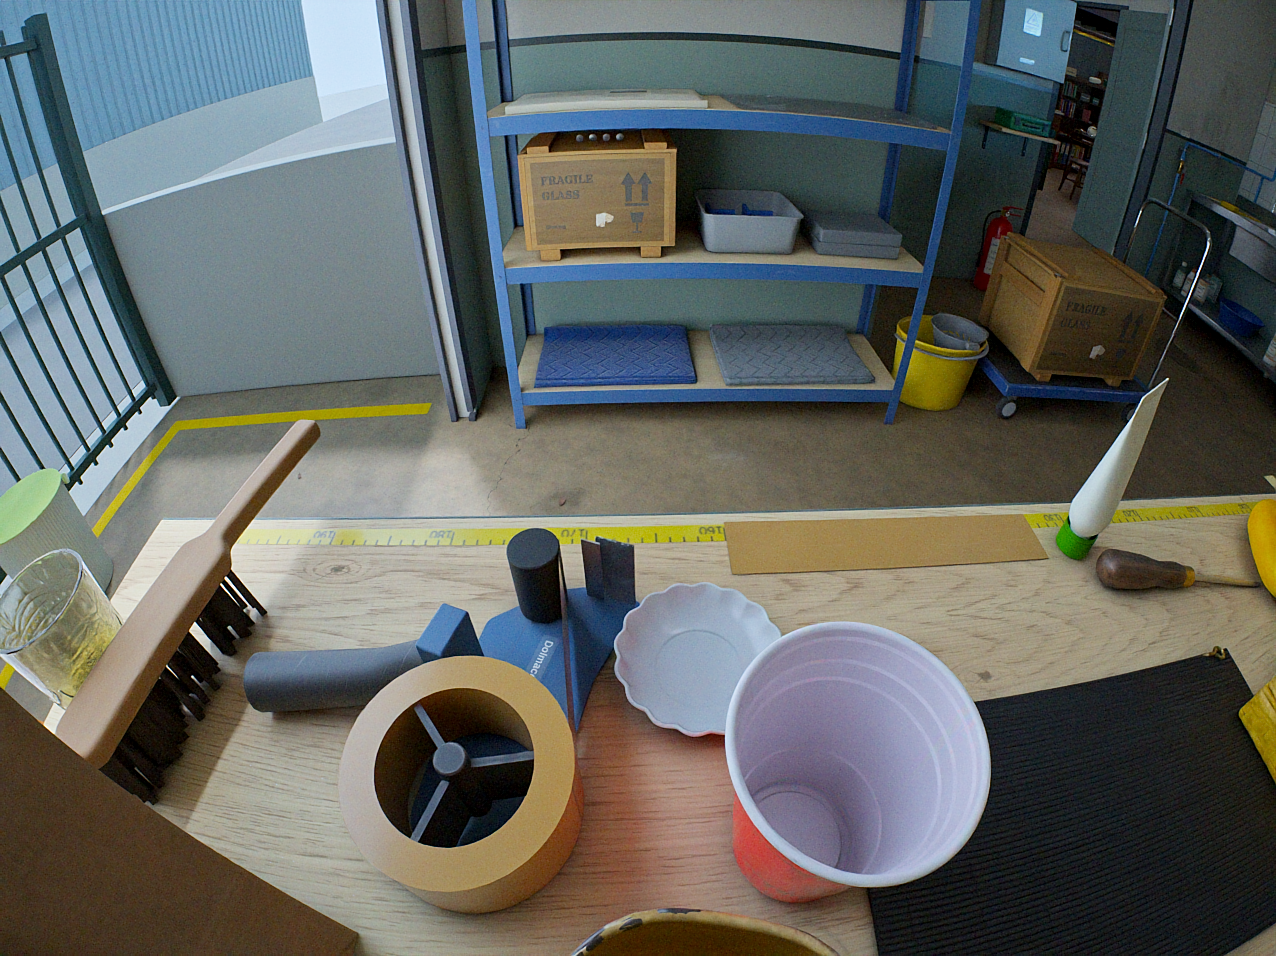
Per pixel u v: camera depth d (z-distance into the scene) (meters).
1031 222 4.271
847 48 1.516
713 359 2.026
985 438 1.903
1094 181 3.795
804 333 2.104
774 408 2.044
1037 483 1.717
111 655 0.255
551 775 0.234
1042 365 1.840
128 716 0.239
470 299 1.945
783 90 1.622
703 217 1.631
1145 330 1.706
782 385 1.896
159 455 1.968
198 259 1.887
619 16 1.487
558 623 0.356
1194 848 0.204
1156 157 2.391
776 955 0.174
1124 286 1.633
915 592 0.365
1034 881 0.218
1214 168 2.337
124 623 0.273
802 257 1.651
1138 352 1.770
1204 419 2.020
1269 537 0.324
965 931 0.207
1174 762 0.245
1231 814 0.210
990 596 0.358
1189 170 2.390
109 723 0.226
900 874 0.143
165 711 0.277
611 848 0.258
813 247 1.709
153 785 0.264
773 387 1.887
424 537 0.415
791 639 0.209
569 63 1.581
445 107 1.550
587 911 0.235
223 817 0.256
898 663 0.209
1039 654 0.320
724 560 0.394
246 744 0.291
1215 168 2.335
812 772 0.267
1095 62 6.170
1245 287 2.499
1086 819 0.235
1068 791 0.248
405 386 2.228
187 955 0.123
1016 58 2.121
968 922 0.210
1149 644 0.313
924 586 0.369
